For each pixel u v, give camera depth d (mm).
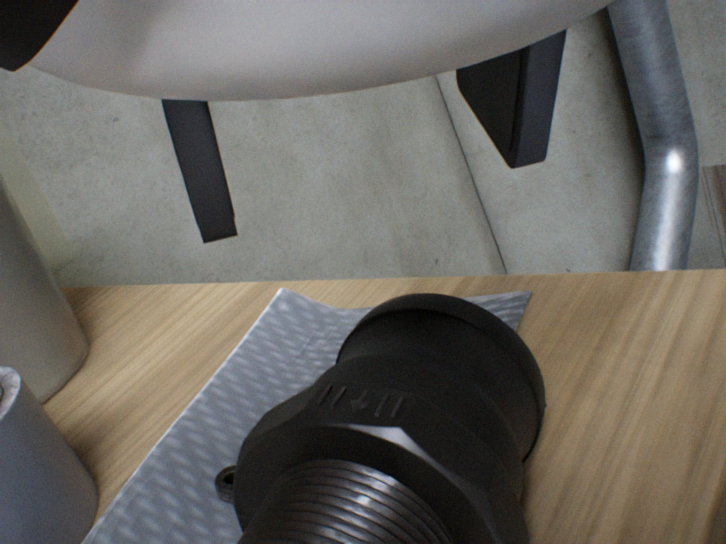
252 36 56
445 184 917
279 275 709
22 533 229
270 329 304
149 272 605
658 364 215
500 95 92
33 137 538
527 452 187
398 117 852
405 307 182
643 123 711
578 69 803
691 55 734
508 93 89
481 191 962
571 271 954
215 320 365
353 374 161
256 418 262
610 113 811
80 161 564
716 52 720
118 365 364
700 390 200
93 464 291
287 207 720
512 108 89
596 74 796
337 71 60
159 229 613
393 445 138
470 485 137
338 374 164
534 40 66
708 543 165
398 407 142
